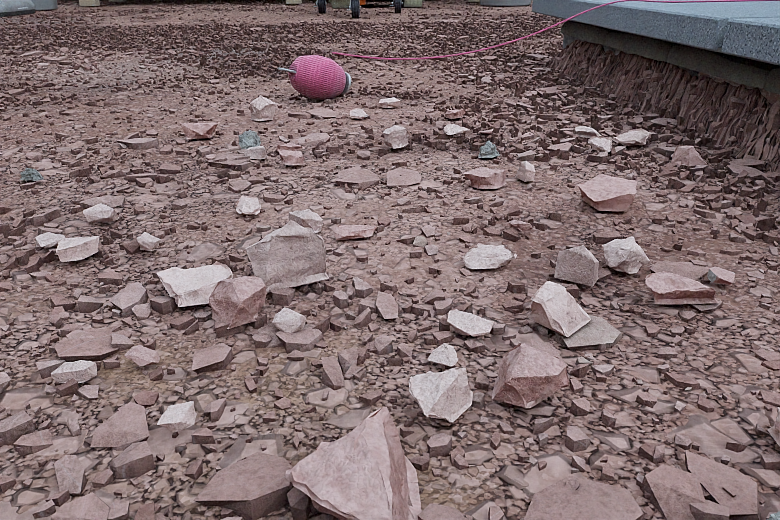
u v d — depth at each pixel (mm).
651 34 743
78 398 271
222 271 354
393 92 908
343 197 503
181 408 251
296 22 2098
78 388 277
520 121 739
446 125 683
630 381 280
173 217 472
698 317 328
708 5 790
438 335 311
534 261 391
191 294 338
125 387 278
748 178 529
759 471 231
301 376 286
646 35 755
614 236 414
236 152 633
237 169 572
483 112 791
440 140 657
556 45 1392
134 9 2809
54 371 276
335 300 343
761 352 293
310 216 428
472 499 218
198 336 318
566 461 236
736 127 621
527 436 249
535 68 1088
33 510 218
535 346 294
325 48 1429
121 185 536
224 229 446
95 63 1193
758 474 230
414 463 233
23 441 244
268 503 214
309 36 1664
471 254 381
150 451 234
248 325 327
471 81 999
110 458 240
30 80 1038
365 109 805
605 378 279
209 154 601
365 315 324
